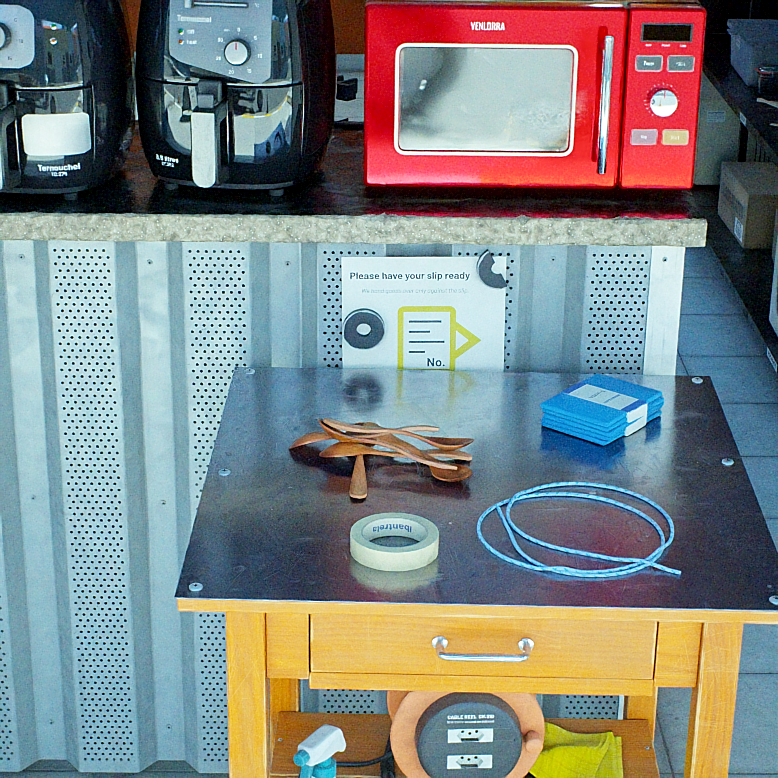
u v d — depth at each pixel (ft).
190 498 9.148
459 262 8.681
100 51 8.443
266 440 7.977
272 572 6.852
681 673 6.949
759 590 6.771
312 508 7.360
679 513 7.363
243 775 7.118
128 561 9.278
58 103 8.371
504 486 7.576
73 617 9.398
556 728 8.915
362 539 6.940
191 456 9.056
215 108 8.385
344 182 8.993
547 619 6.856
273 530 7.174
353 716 9.141
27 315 8.886
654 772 8.720
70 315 8.763
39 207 8.534
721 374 15.386
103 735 9.674
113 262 8.663
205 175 8.431
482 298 8.752
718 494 7.532
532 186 8.733
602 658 6.916
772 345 15.304
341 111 23.761
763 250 17.703
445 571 6.878
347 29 25.780
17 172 8.488
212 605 6.683
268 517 7.280
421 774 8.250
